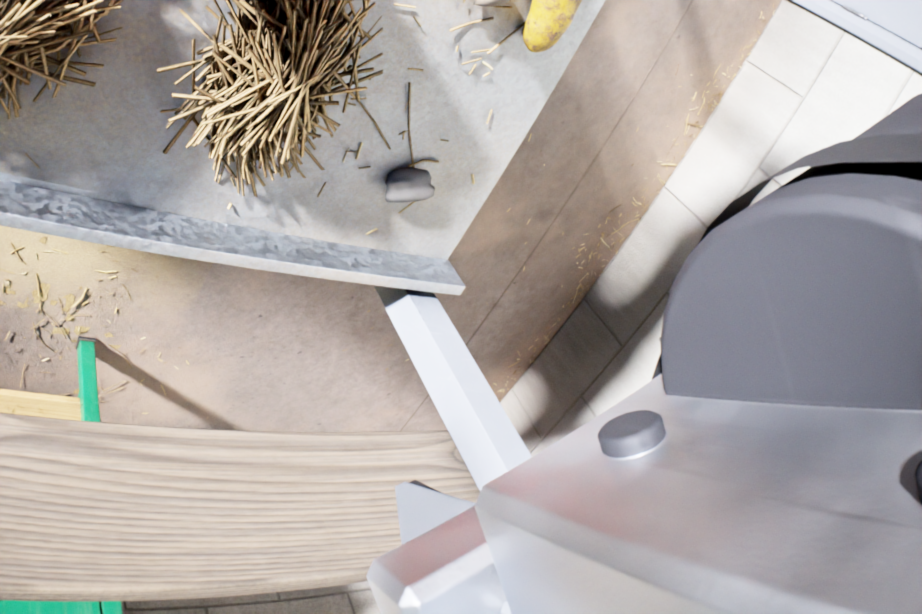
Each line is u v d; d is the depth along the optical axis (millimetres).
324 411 2203
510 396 2513
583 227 2118
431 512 85
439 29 586
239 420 2091
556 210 2026
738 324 51
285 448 503
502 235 2003
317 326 1956
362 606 1944
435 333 658
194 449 465
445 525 71
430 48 594
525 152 1850
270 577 396
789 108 1806
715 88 1990
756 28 1915
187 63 520
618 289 2215
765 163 1842
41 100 506
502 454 537
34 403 1521
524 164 1874
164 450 453
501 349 2340
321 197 643
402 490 100
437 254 737
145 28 504
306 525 446
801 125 1760
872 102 1576
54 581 332
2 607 1014
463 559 62
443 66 608
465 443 572
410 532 81
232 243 599
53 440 417
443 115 638
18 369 1696
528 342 2376
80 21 457
